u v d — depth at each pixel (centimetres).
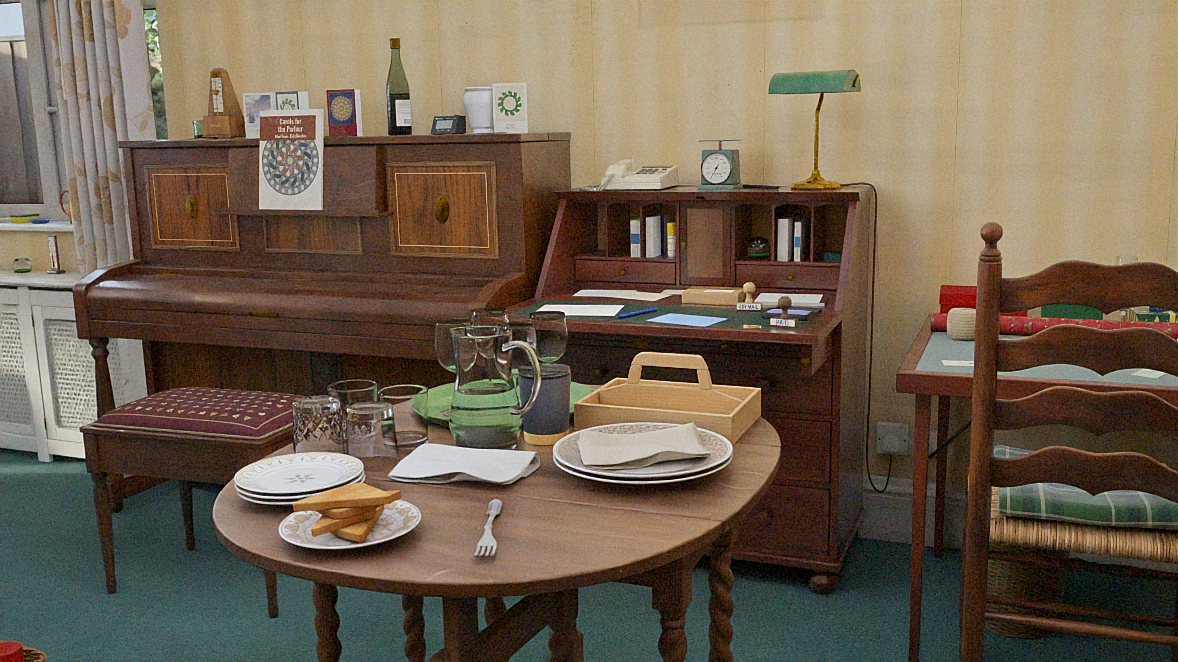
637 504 144.3
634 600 280.7
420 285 310.9
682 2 312.7
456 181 309.8
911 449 311.3
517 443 173.3
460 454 161.8
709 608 172.2
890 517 315.0
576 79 329.2
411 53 348.8
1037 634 255.0
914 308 303.8
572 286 314.7
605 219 309.7
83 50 379.4
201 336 322.4
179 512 353.3
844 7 296.2
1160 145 273.5
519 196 302.7
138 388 386.7
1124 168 277.6
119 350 387.3
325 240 330.5
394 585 122.3
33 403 408.3
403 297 297.7
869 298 308.0
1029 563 235.6
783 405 275.0
